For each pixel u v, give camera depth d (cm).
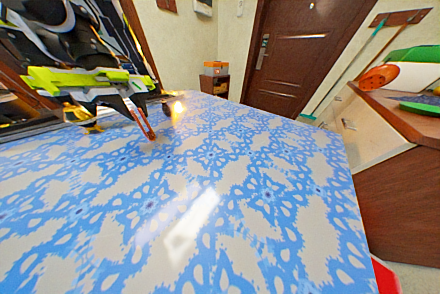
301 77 130.8
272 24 122.3
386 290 34.0
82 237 15.7
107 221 17.3
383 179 29.4
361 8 77.7
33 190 20.6
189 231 16.7
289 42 121.2
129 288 12.4
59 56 23.1
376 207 34.2
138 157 28.0
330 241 16.4
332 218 18.8
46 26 13.9
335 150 33.4
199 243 15.7
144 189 21.5
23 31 19.5
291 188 22.9
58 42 21.4
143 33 92.9
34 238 15.4
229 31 141.0
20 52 22.5
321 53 110.9
